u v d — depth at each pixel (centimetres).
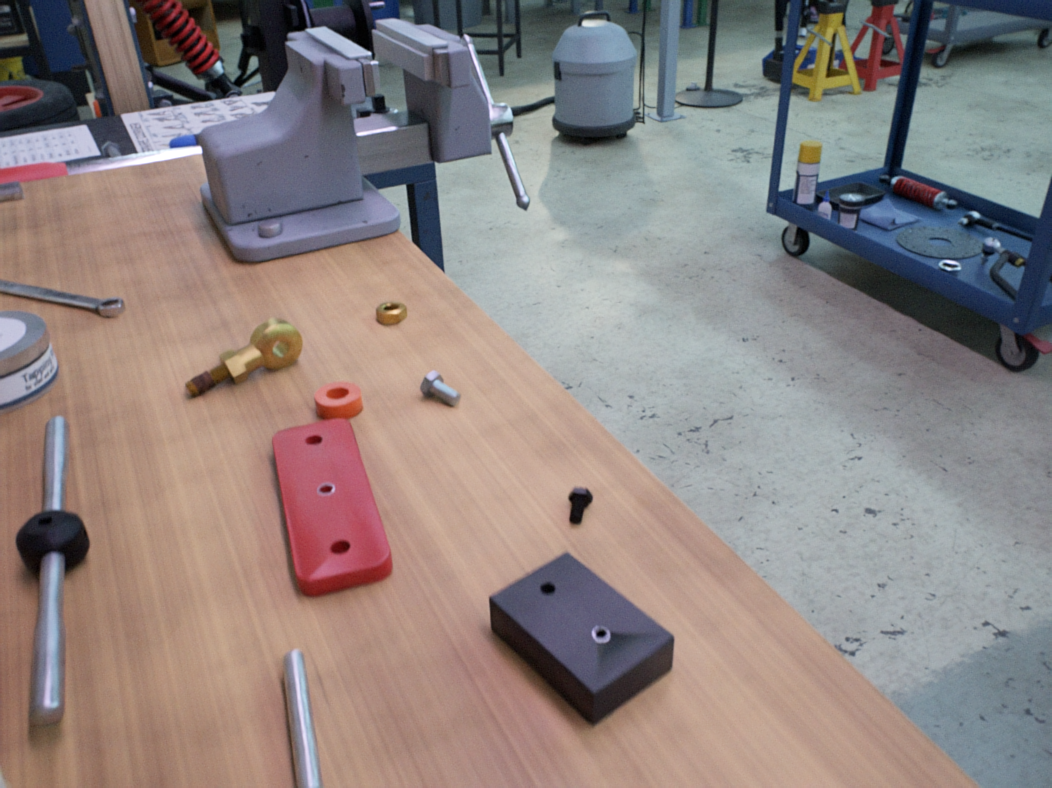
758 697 32.4
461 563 38.7
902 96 277.8
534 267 278.5
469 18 597.2
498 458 45.0
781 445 196.6
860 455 192.6
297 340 52.7
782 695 32.4
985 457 190.4
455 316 58.0
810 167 261.5
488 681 33.4
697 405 210.9
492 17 628.1
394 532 40.6
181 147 98.8
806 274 267.5
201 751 31.3
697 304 253.8
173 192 79.8
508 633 34.3
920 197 271.3
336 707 32.7
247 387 51.5
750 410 208.4
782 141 260.7
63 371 53.8
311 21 152.0
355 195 71.5
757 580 37.2
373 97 105.4
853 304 250.5
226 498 43.1
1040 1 183.1
